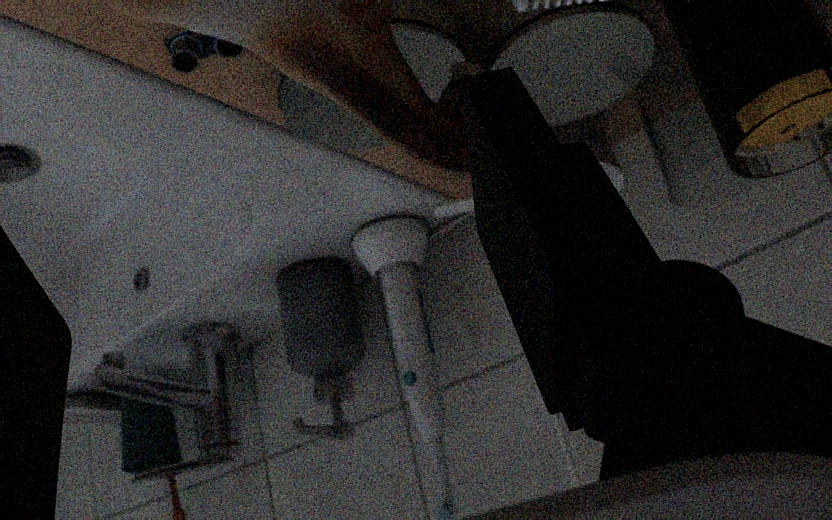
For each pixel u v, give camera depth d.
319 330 0.613
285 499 0.731
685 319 0.069
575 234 0.075
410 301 0.588
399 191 0.568
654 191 0.544
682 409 0.062
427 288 0.668
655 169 0.547
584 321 0.077
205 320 0.716
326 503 0.694
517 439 0.577
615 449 0.060
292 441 0.741
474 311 0.630
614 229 0.086
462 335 0.633
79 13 0.336
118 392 0.631
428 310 0.662
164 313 0.683
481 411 0.604
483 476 0.590
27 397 0.095
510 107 0.092
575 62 0.407
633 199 0.555
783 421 0.065
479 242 0.641
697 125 0.531
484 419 0.601
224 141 0.462
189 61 0.367
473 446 0.602
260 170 0.501
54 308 0.112
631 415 0.062
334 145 0.433
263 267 0.637
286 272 0.643
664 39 0.458
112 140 0.433
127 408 0.796
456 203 0.531
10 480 0.084
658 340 0.068
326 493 0.697
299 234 0.597
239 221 0.602
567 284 0.076
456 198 0.599
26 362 0.098
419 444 0.638
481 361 0.615
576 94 0.437
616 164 0.494
